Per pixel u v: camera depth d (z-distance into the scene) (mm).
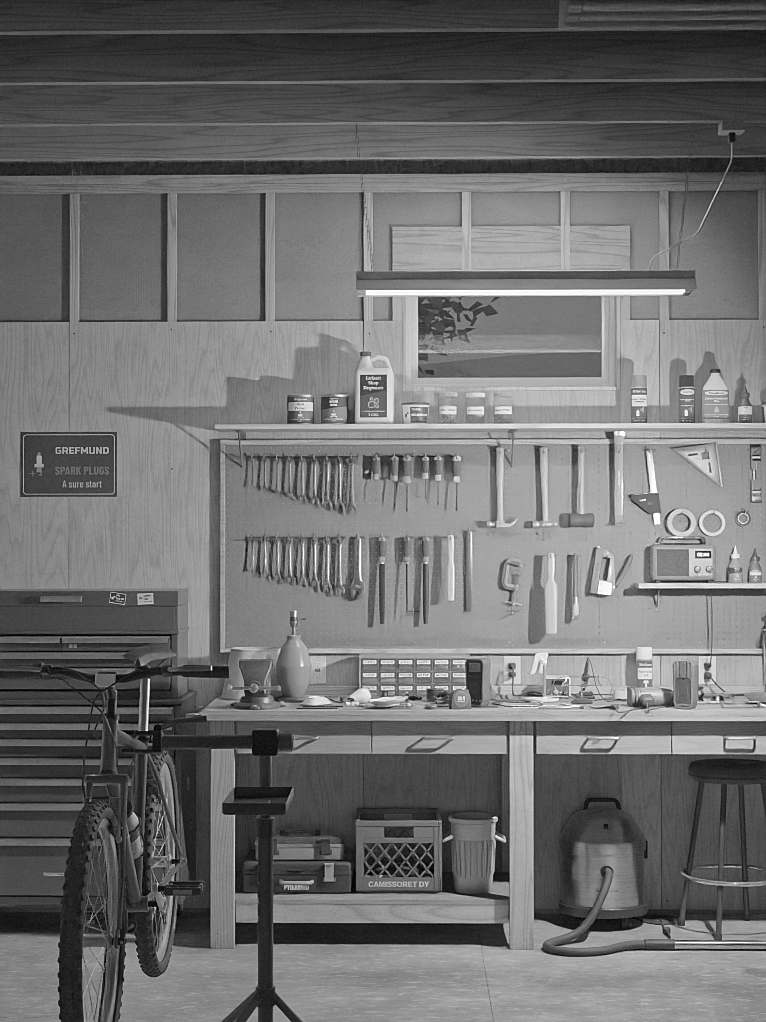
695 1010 5974
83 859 4110
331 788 7522
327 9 5399
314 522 7539
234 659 7295
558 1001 6091
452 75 6001
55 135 7252
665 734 6849
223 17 5405
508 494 7501
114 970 4565
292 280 7573
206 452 7552
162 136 7244
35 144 7253
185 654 7334
